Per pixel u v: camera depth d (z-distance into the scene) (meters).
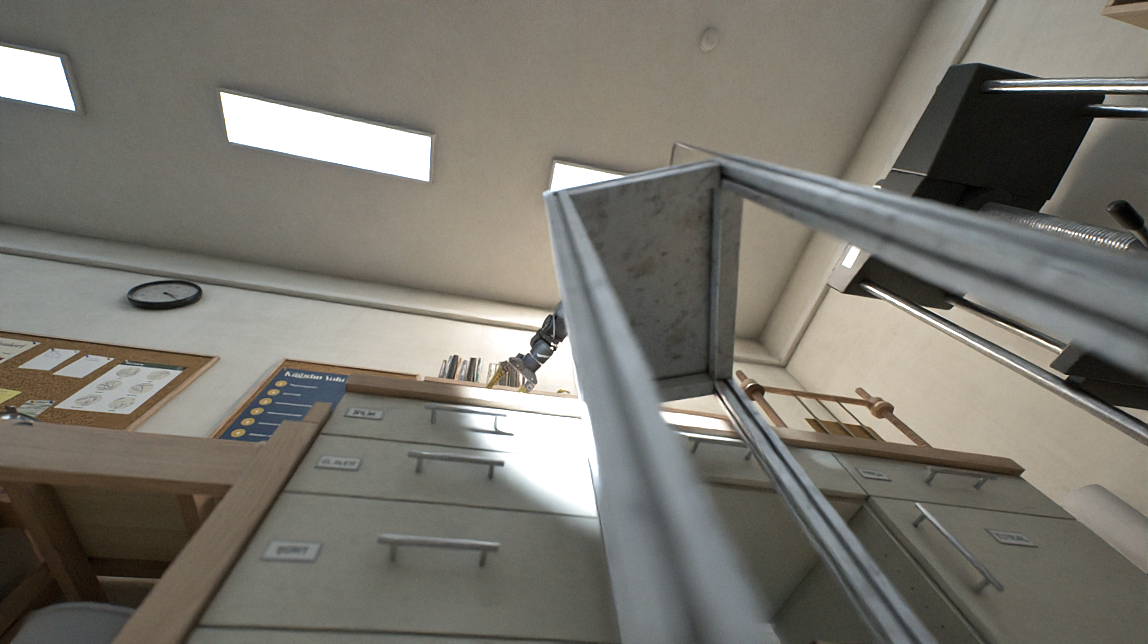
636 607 0.132
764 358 3.033
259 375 1.960
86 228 2.801
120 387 1.737
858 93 2.586
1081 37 1.718
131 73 2.408
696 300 0.829
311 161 2.647
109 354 1.891
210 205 2.755
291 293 2.638
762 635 0.120
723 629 0.123
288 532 0.616
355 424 0.819
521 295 3.136
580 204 0.693
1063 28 1.782
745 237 2.987
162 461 0.674
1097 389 1.173
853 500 0.929
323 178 2.696
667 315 0.843
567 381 2.380
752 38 2.429
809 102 2.597
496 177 2.726
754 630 0.122
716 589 0.132
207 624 0.508
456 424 0.869
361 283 2.970
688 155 2.709
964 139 1.543
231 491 0.639
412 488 0.716
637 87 2.517
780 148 2.714
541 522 0.705
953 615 0.737
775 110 2.609
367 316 2.594
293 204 2.766
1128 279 0.232
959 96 1.512
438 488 0.725
